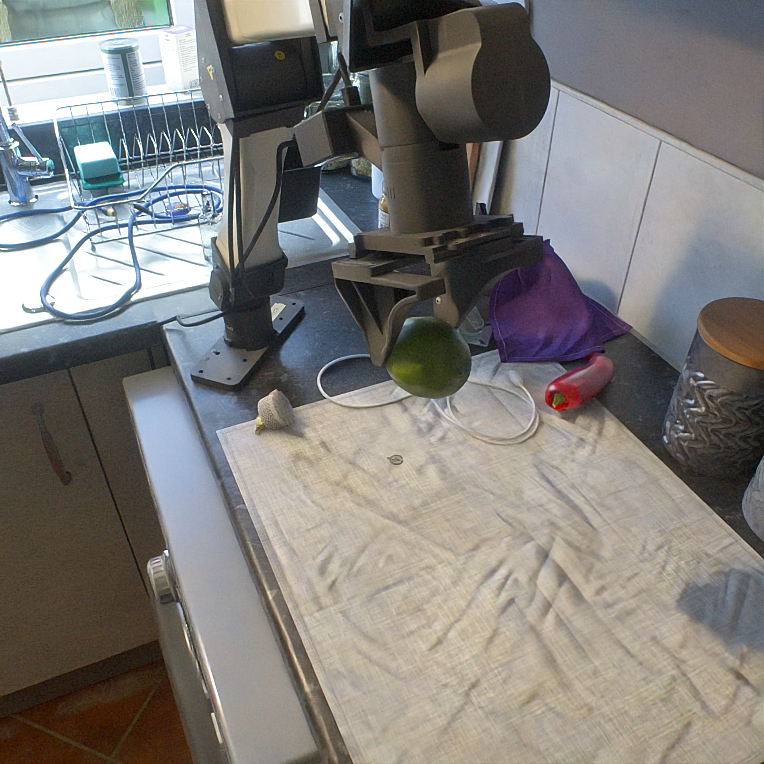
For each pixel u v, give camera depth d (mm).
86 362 965
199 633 684
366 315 517
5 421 987
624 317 977
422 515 715
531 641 608
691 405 734
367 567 666
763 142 716
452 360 509
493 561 672
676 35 778
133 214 1154
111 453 1101
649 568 666
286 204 1123
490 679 581
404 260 475
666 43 794
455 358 511
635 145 872
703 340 699
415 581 654
